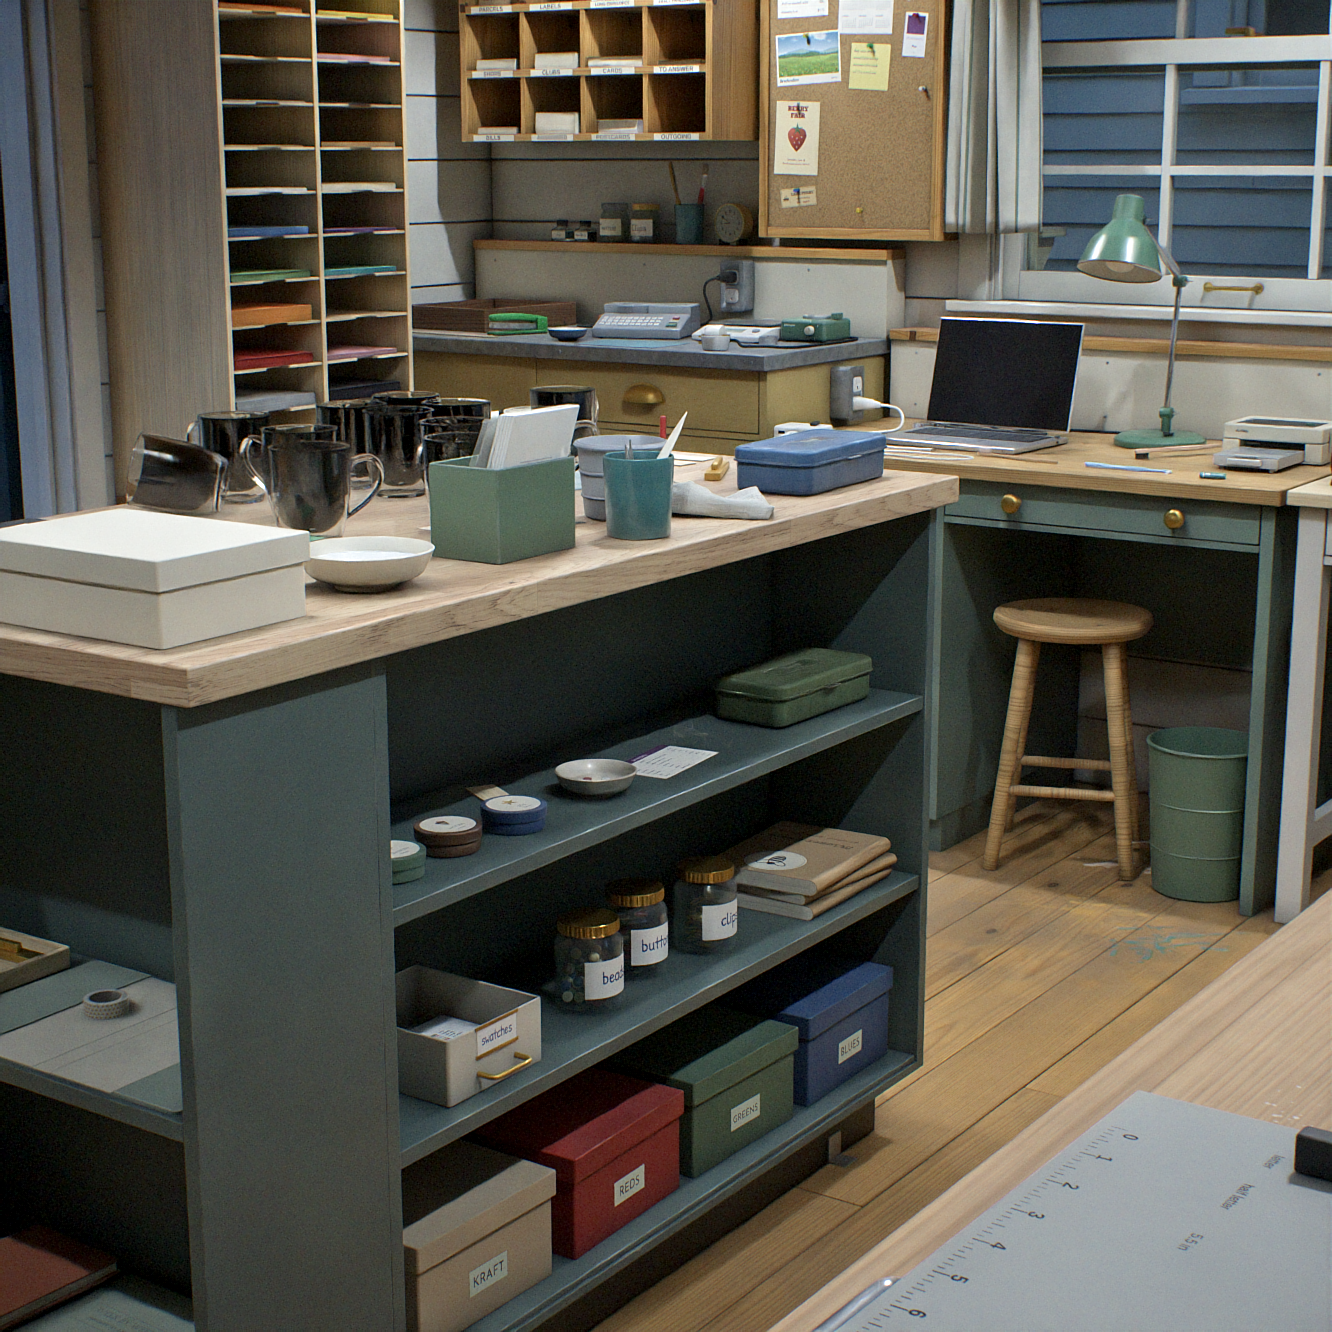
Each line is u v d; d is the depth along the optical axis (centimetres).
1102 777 468.6
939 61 450.2
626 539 238.8
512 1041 230.9
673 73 468.2
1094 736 467.9
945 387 443.5
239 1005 193.0
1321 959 108.9
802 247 480.0
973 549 419.7
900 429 450.7
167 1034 210.7
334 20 441.2
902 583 289.2
